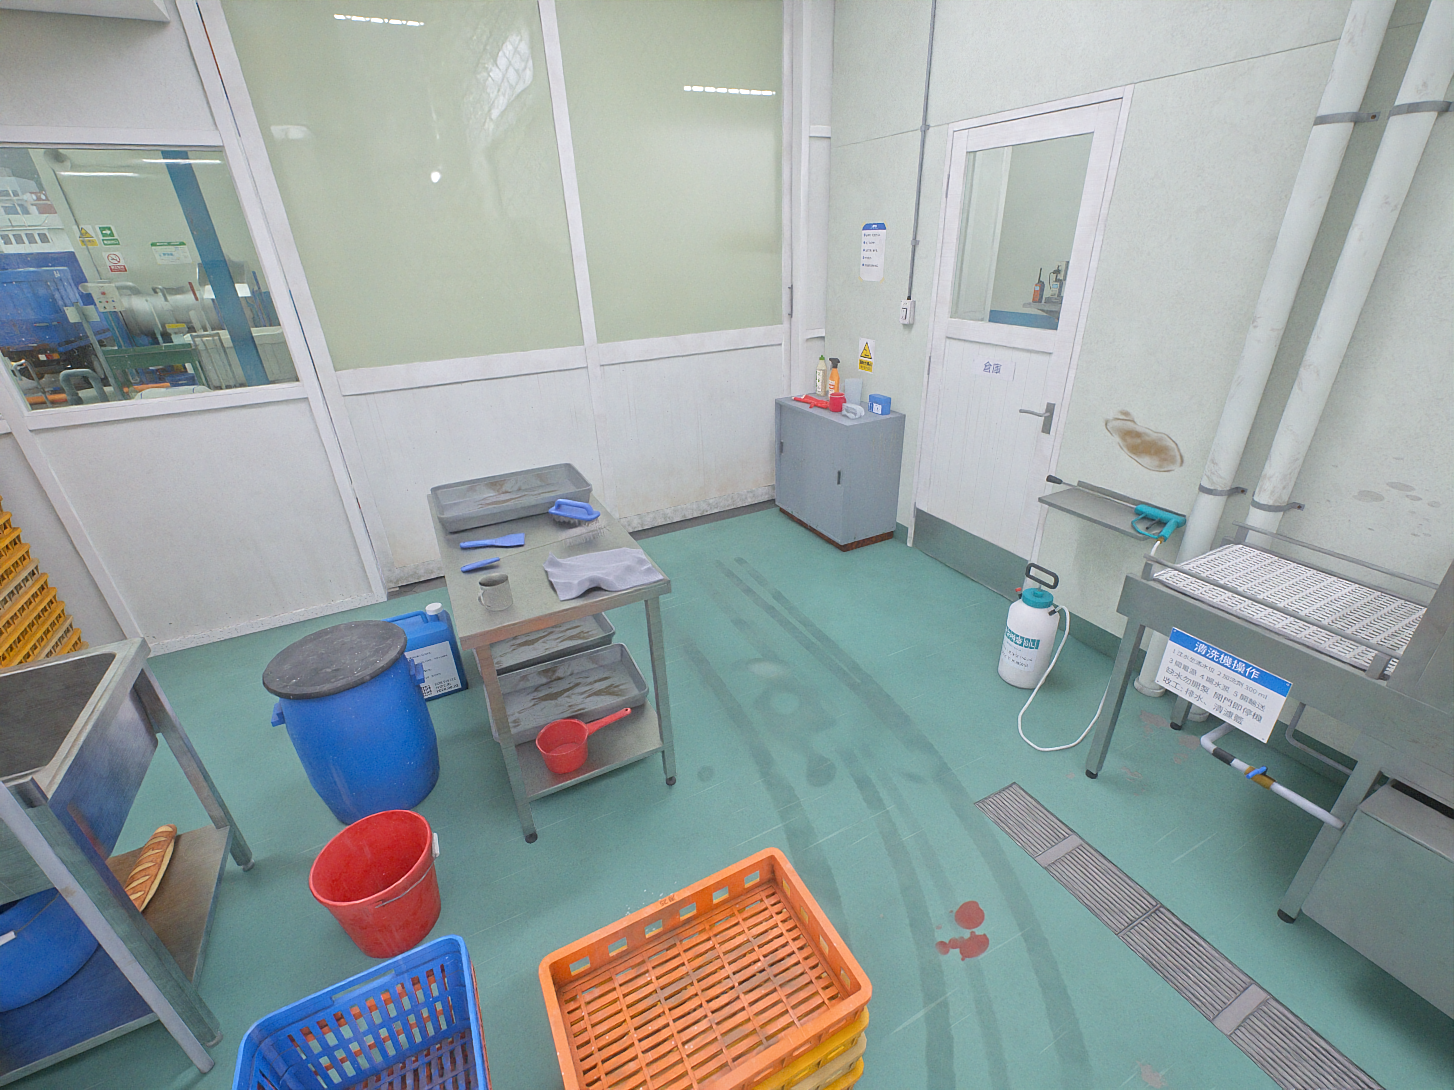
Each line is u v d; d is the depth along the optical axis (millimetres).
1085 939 1743
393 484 3450
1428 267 1717
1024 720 2518
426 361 3299
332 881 1759
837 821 2118
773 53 3505
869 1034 1555
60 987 1526
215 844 1880
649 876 1959
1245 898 1832
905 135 3201
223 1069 1534
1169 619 1855
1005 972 1673
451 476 3573
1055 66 2467
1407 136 1629
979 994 1627
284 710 1967
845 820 2121
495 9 2887
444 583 3699
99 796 1417
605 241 3478
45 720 1631
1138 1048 1510
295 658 2043
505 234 3246
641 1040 1560
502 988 1680
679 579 3647
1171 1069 1470
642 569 1943
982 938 1754
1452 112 1618
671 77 3320
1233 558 2001
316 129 2765
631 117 3306
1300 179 1833
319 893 1669
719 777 2307
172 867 1814
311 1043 1578
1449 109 1618
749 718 2582
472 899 1910
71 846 1254
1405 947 1411
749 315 4037
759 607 3345
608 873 1973
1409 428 1823
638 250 3575
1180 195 2194
